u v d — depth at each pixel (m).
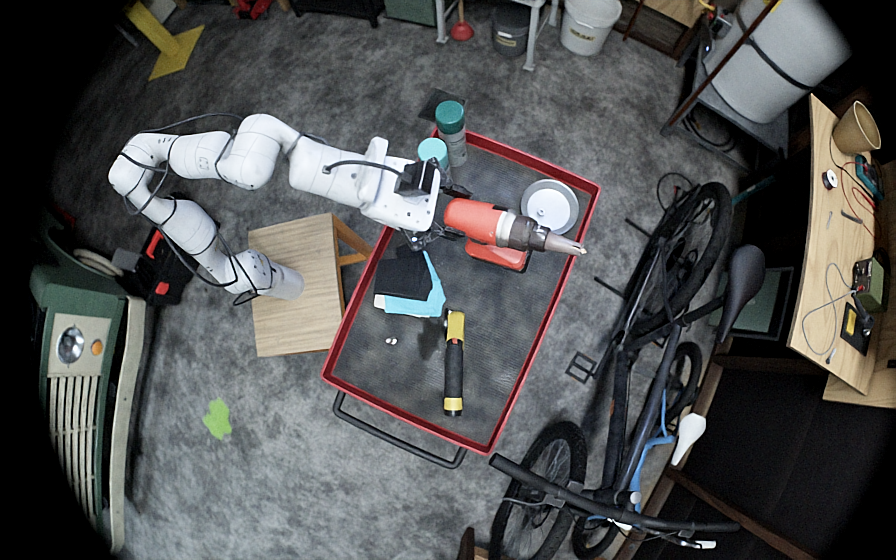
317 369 1.854
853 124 0.642
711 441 1.612
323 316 1.159
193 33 2.121
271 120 0.460
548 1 2.051
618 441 1.114
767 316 1.504
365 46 2.054
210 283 0.703
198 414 1.825
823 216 0.748
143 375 1.848
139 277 1.604
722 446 1.505
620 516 0.807
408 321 1.026
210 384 1.845
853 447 0.729
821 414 0.962
